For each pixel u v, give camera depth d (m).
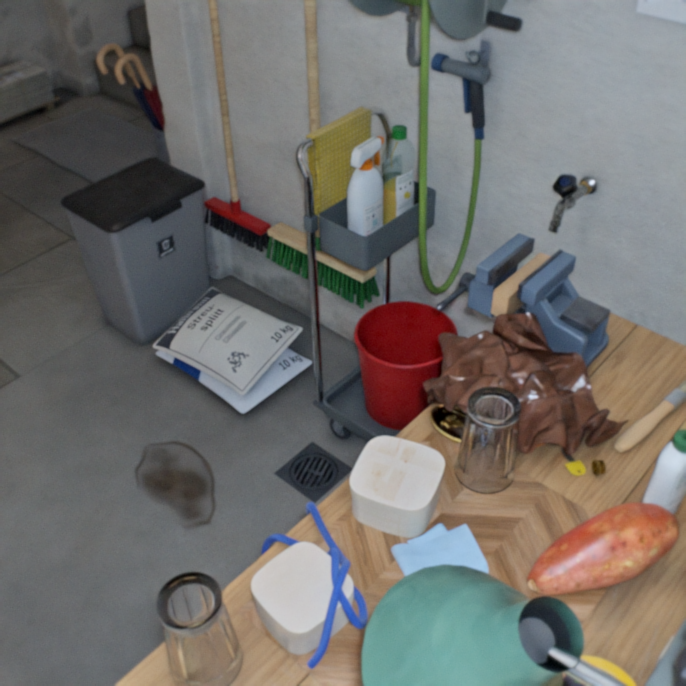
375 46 1.957
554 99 1.695
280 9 2.117
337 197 1.963
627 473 1.085
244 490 2.189
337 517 1.041
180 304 2.705
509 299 1.220
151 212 2.390
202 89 2.499
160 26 2.416
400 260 2.304
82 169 3.613
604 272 1.836
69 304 2.853
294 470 2.243
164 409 2.436
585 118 1.668
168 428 2.374
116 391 2.501
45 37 4.203
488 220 2.003
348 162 1.928
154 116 2.864
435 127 1.962
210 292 2.627
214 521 2.111
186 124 2.585
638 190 1.669
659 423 1.155
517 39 1.682
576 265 1.887
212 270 2.948
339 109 2.155
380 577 0.968
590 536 0.916
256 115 2.414
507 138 1.832
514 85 1.743
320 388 2.239
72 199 2.439
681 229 1.651
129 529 2.096
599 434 1.128
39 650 1.833
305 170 1.798
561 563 0.912
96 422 2.399
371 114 1.922
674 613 0.921
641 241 1.734
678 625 0.909
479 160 1.839
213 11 2.176
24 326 2.762
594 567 0.904
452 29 1.466
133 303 2.534
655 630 0.905
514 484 1.074
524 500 1.053
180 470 2.249
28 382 2.541
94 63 4.218
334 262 2.341
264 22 2.181
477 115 1.780
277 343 2.430
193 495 2.179
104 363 2.604
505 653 0.481
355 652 0.894
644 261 1.753
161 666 0.887
